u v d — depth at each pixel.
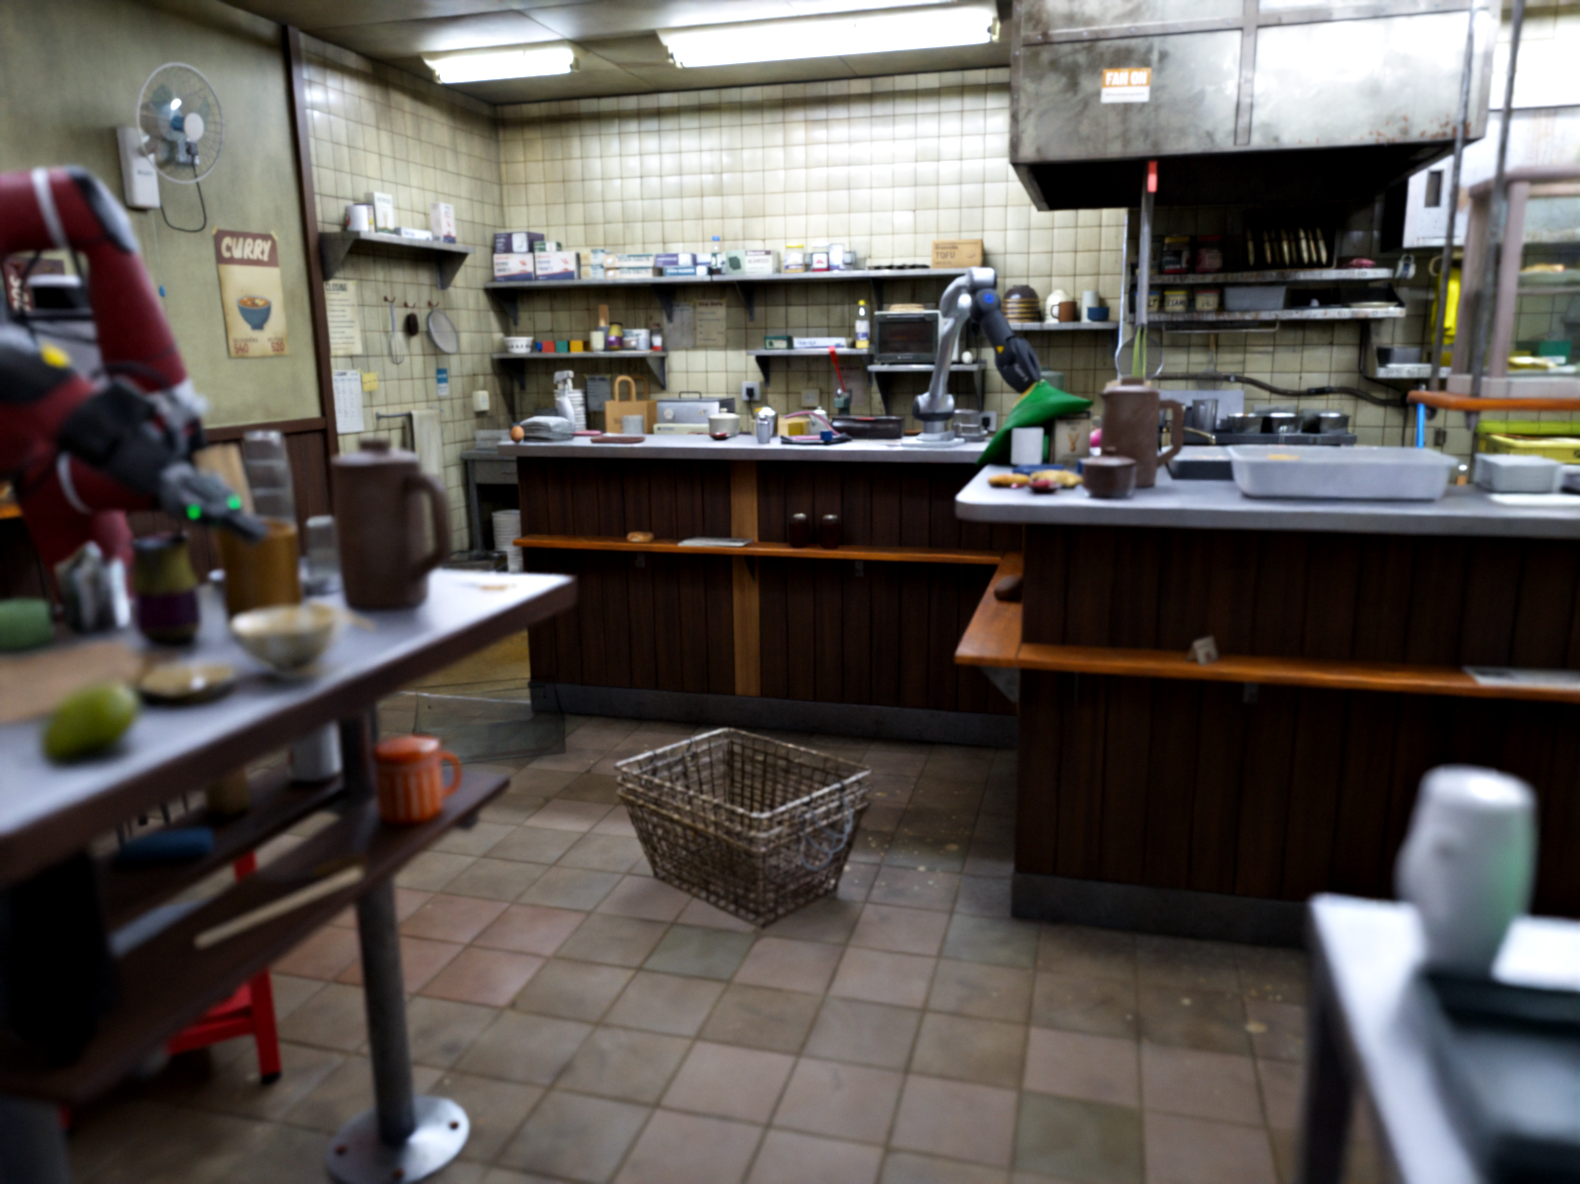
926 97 4.945
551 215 5.511
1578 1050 0.760
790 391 5.378
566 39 4.293
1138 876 2.478
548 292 5.598
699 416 5.146
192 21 3.667
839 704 3.757
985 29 3.954
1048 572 2.393
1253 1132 1.867
